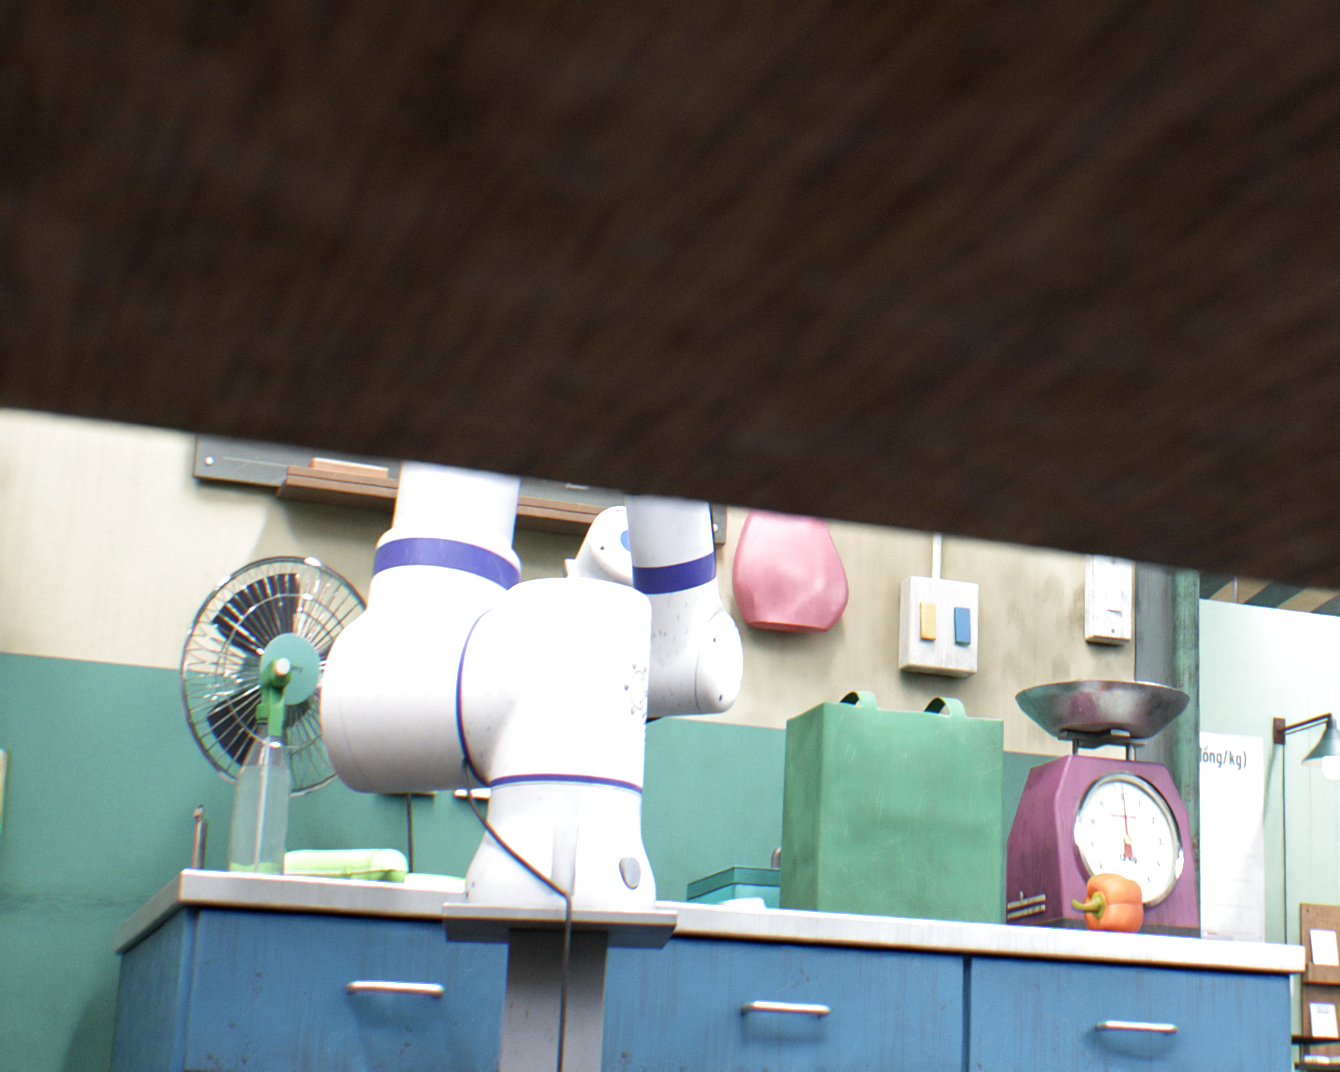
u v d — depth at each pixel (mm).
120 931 3398
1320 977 8965
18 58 263
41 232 309
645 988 3092
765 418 376
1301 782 9177
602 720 2631
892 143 280
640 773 2673
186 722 3350
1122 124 275
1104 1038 3338
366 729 2688
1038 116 273
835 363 351
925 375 356
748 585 3929
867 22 252
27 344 348
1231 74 263
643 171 289
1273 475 400
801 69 263
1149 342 341
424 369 356
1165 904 3621
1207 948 3418
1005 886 4055
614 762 2631
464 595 2728
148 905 3140
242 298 330
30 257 317
